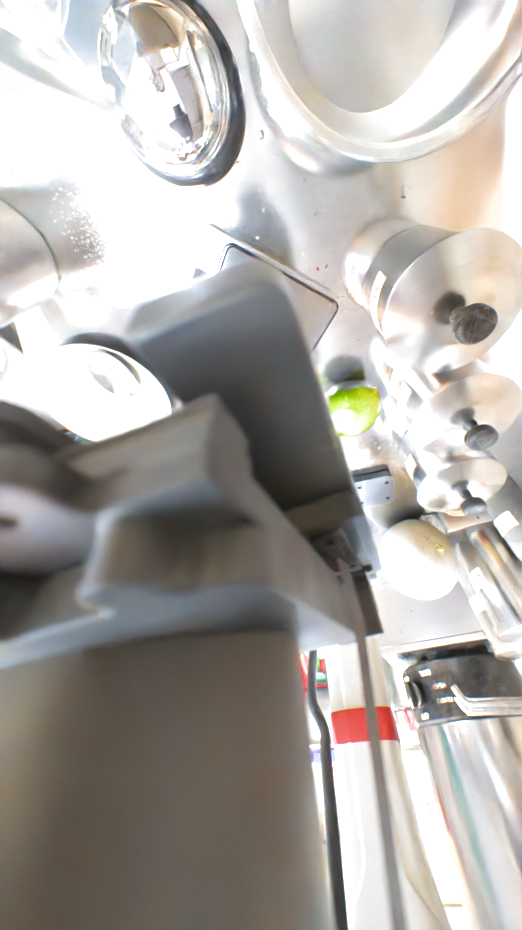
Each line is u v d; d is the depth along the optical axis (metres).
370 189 0.208
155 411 0.315
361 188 0.207
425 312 0.183
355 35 0.161
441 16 0.158
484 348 0.206
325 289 0.249
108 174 0.195
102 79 0.145
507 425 0.256
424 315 0.184
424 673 0.573
